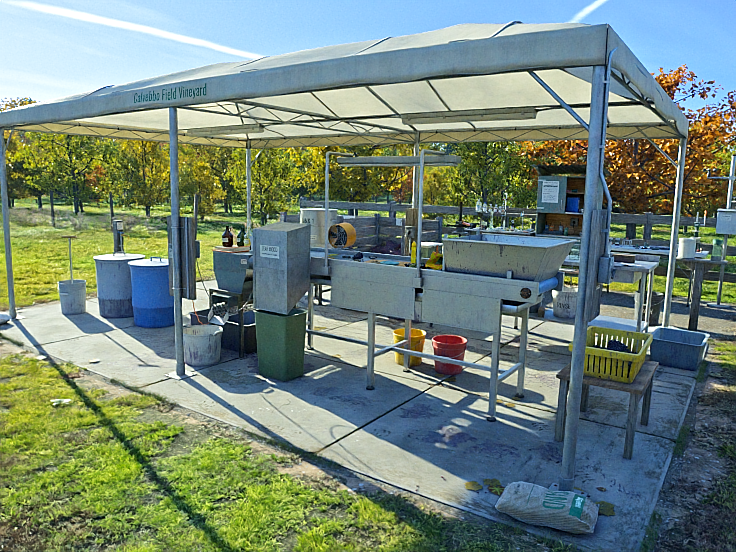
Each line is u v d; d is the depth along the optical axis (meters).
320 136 7.891
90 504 2.590
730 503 2.684
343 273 4.238
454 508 2.675
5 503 2.549
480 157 15.911
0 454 3.022
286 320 4.271
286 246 4.174
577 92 5.257
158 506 2.600
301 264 4.330
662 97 3.816
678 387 4.374
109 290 6.204
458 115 4.732
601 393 4.229
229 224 20.843
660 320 6.728
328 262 4.308
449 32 4.287
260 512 2.573
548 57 2.532
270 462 3.070
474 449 3.281
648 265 5.076
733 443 3.348
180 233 4.292
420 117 4.937
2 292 7.481
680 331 5.257
